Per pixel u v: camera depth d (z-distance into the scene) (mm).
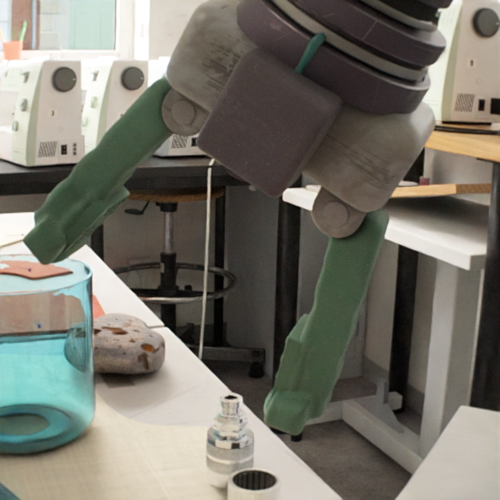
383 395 2073
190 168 2166
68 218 318
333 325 297
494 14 1677
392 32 233
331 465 2068
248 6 250
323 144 257
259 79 234
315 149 254
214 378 696
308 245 2469
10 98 2263
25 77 2077
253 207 2700
